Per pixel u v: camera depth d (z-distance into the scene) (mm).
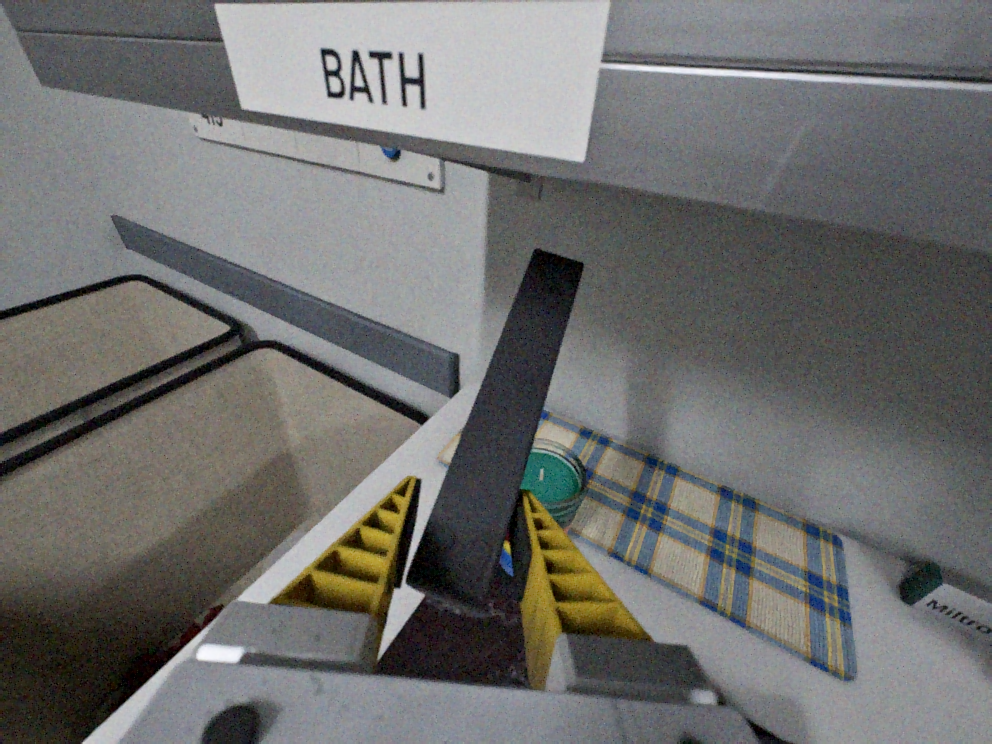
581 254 515
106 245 1227
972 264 340
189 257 1057
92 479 789
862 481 470
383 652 373
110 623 900
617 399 594
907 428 422
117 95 159
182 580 1016
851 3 54
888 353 399
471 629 388
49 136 1057
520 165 88
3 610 736
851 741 337
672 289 477
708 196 73
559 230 515
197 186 909
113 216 1199
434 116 93
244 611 75
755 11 59
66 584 807
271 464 1142
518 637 385
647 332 520
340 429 1026
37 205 1080
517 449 142
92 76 161
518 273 578
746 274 430
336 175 671
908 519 464
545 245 535
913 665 384
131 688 921
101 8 138
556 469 393
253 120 125
